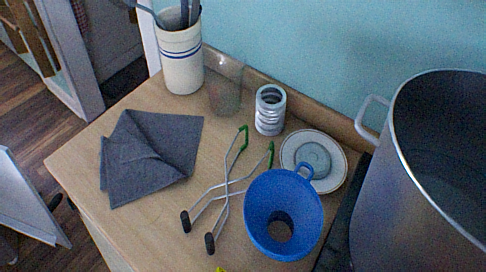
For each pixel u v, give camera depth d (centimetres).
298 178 52.6
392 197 31.4
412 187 28.1
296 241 48.1
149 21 94.3
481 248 23.4
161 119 71.4
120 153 62.6
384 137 34.1
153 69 107.0
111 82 226.6
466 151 44.0
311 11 58.5
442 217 25.6
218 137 67.9
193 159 63.5
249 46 73.6
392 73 53.9
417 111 42.1
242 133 68.7
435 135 44.8
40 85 224.9
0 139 189.6
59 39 164.8
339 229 46.7
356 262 41.3
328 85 64.0
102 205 56.7
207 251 50.0
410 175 27.9
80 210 66.7
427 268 28.7
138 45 244.5
